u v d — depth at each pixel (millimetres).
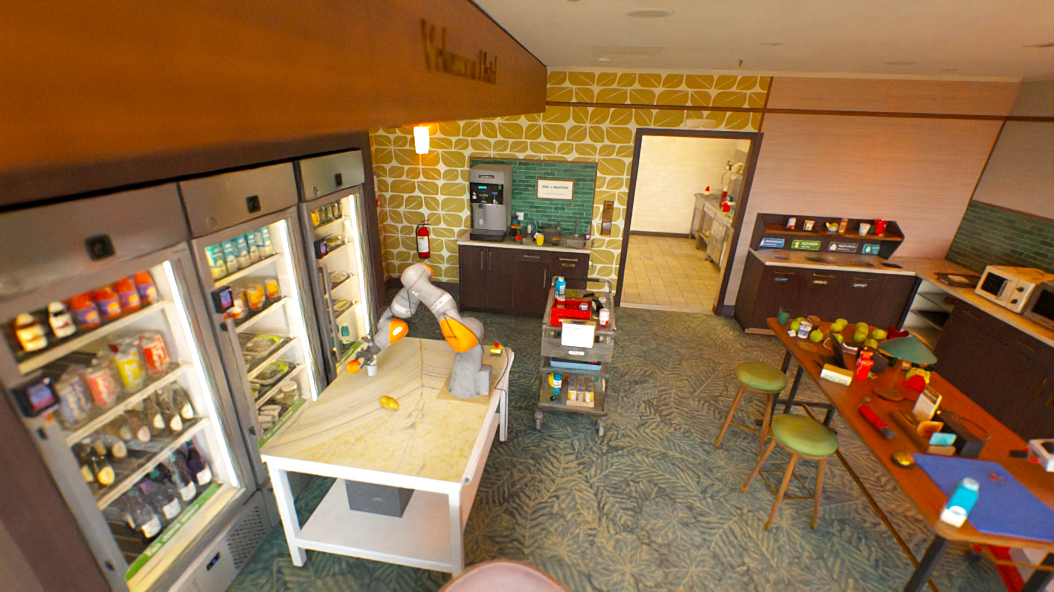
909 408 2491
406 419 2424
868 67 3971
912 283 4754
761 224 5065
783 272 4896
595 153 5204
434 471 2089
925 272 4670
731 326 5463
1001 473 2047
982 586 2512
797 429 2668
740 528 2814
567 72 4908
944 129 4637
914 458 2120
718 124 4907
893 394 2574
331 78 910
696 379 4361
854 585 2494
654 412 3866
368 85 1061
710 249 7559
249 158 2216
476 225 5405
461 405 2551
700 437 3587
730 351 4892
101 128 490
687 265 7567
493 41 2282
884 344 2518
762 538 2752
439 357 3025
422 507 2597
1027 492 1946
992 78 4383
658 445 3487
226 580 2306
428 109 1462
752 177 5061
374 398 2587
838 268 4765
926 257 5158
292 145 2529
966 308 4090
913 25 2111
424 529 2464
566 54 3740
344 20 938
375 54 1081
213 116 634
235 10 656
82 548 1590
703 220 8242
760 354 4851
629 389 4171
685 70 4709
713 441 3548
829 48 2922
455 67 1677
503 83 2624
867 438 2248
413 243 5976
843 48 2902
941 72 4192
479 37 2008
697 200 8622
